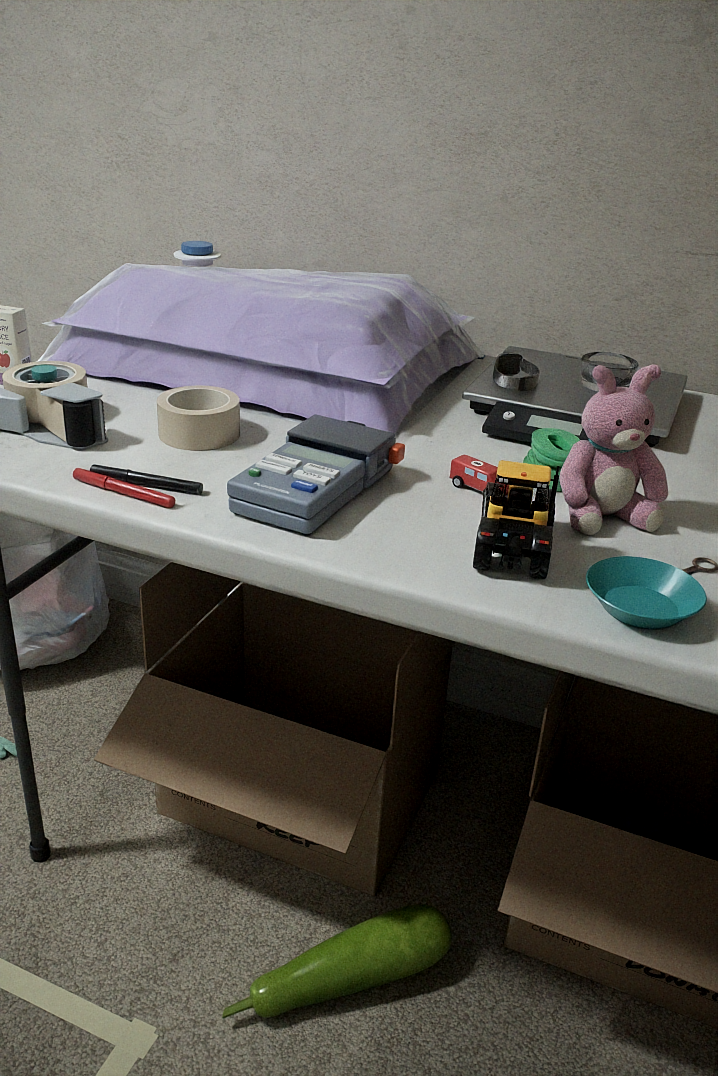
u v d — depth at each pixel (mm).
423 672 1396
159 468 1097
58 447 1135
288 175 1572
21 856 1505
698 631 848
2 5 1647
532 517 917
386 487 1081
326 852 1467
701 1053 1267
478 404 1290
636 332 1456
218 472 1095
